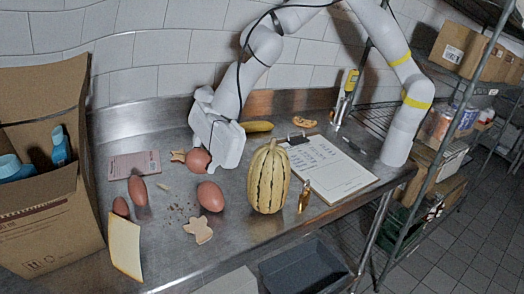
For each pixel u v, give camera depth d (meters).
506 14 0.875
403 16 1.268
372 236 1.099
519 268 2.037
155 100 0.432
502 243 2.271
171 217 0.333
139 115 0.388
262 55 0.451
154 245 0.254
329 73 1.055
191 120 0.441
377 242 1.471
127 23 0.253
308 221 0.555
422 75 0.879
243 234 0.426
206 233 0.358
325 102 1.088
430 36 1.580
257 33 0.445
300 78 0.933
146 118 0.416
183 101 0.526
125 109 0.330
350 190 0.715
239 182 0.532
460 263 1.851
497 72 1.415
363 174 0.810
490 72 1.275
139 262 0.184
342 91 1.182
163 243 0.276
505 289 1.763
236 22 0.599
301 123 0.888
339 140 0.932
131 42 0.296
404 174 0.930
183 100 0.525
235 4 0.566
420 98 0.854
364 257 1.146
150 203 0.310
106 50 0.195
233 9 0.568
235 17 0.587
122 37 0.253
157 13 0.348
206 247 0.346
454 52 1.096
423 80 0.838
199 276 0.296
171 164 0.429
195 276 0.287
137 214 0.260
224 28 0.572
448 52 1.108
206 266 0.316
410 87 0.836
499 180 3.466
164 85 0.461
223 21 0.558
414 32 1.421
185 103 0.535
